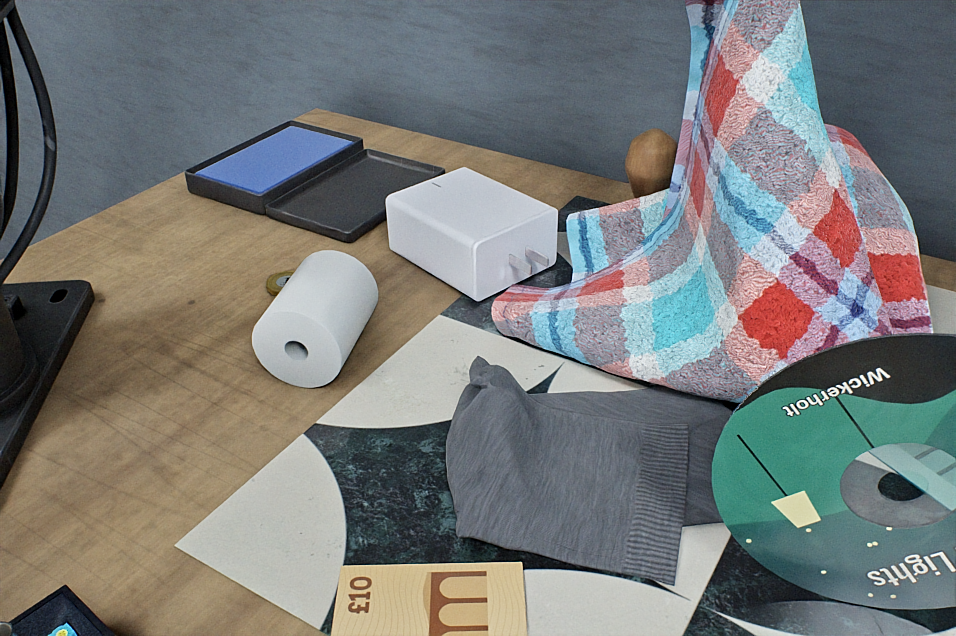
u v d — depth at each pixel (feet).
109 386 1.383
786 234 1.151
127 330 1.511
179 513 1.158
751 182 1.162
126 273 1.668
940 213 1.718
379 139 2.200
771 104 1.151
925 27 1.572
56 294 1.558
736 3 1.188
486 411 1.180
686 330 1.297
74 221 3.503
